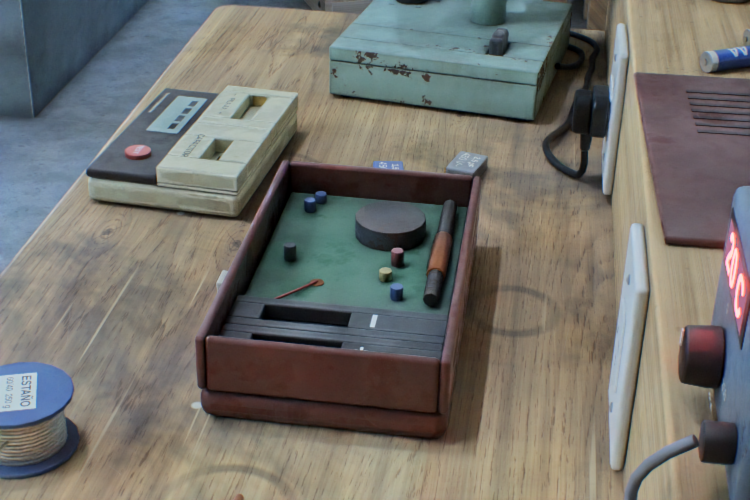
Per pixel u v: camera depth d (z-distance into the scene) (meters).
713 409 0.534
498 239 0.935
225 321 0.754
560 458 0.711
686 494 0.485
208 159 0.980
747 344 0.468
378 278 0.813
